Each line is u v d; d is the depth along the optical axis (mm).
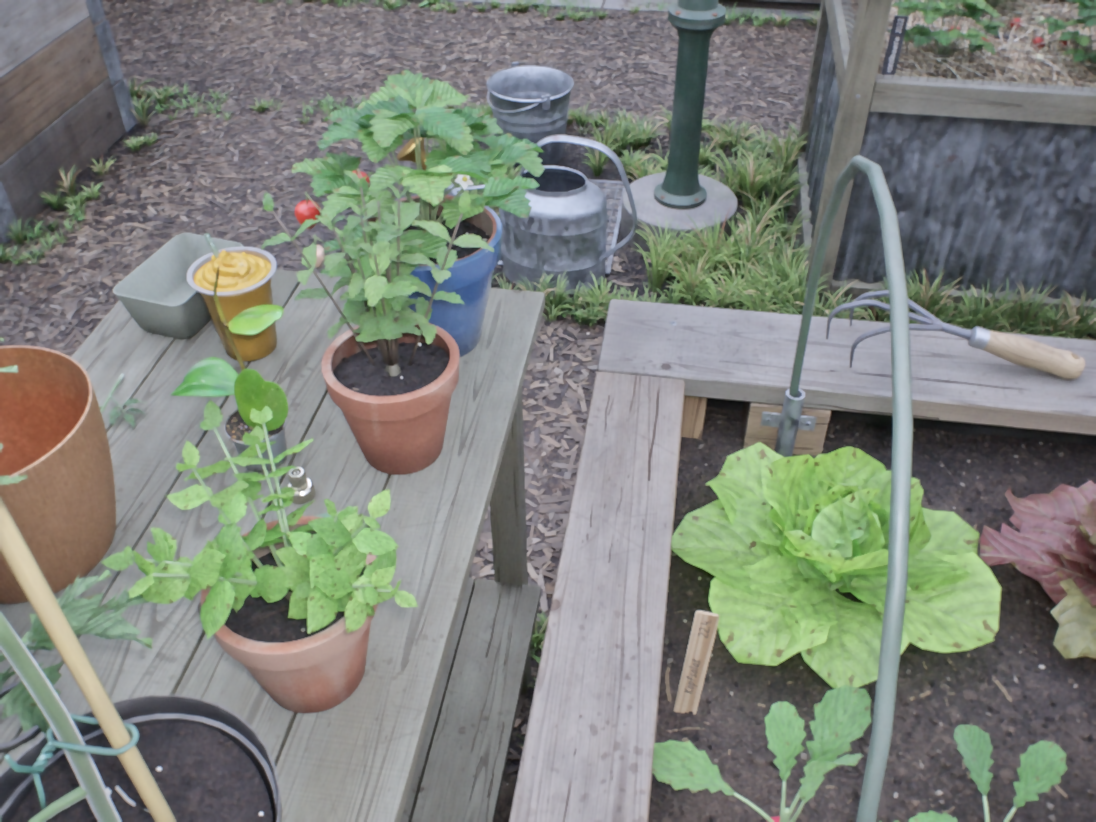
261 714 776
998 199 2304
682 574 1016
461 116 1019
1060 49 2263
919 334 1150
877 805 516
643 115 3449
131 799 597
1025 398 1063
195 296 1117
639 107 3497
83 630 571
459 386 1080
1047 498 1032
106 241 2831
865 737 882
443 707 1345
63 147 3033
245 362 1114
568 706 782
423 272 996
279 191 3048
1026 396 1065
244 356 1107
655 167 3166
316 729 766
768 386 1084
